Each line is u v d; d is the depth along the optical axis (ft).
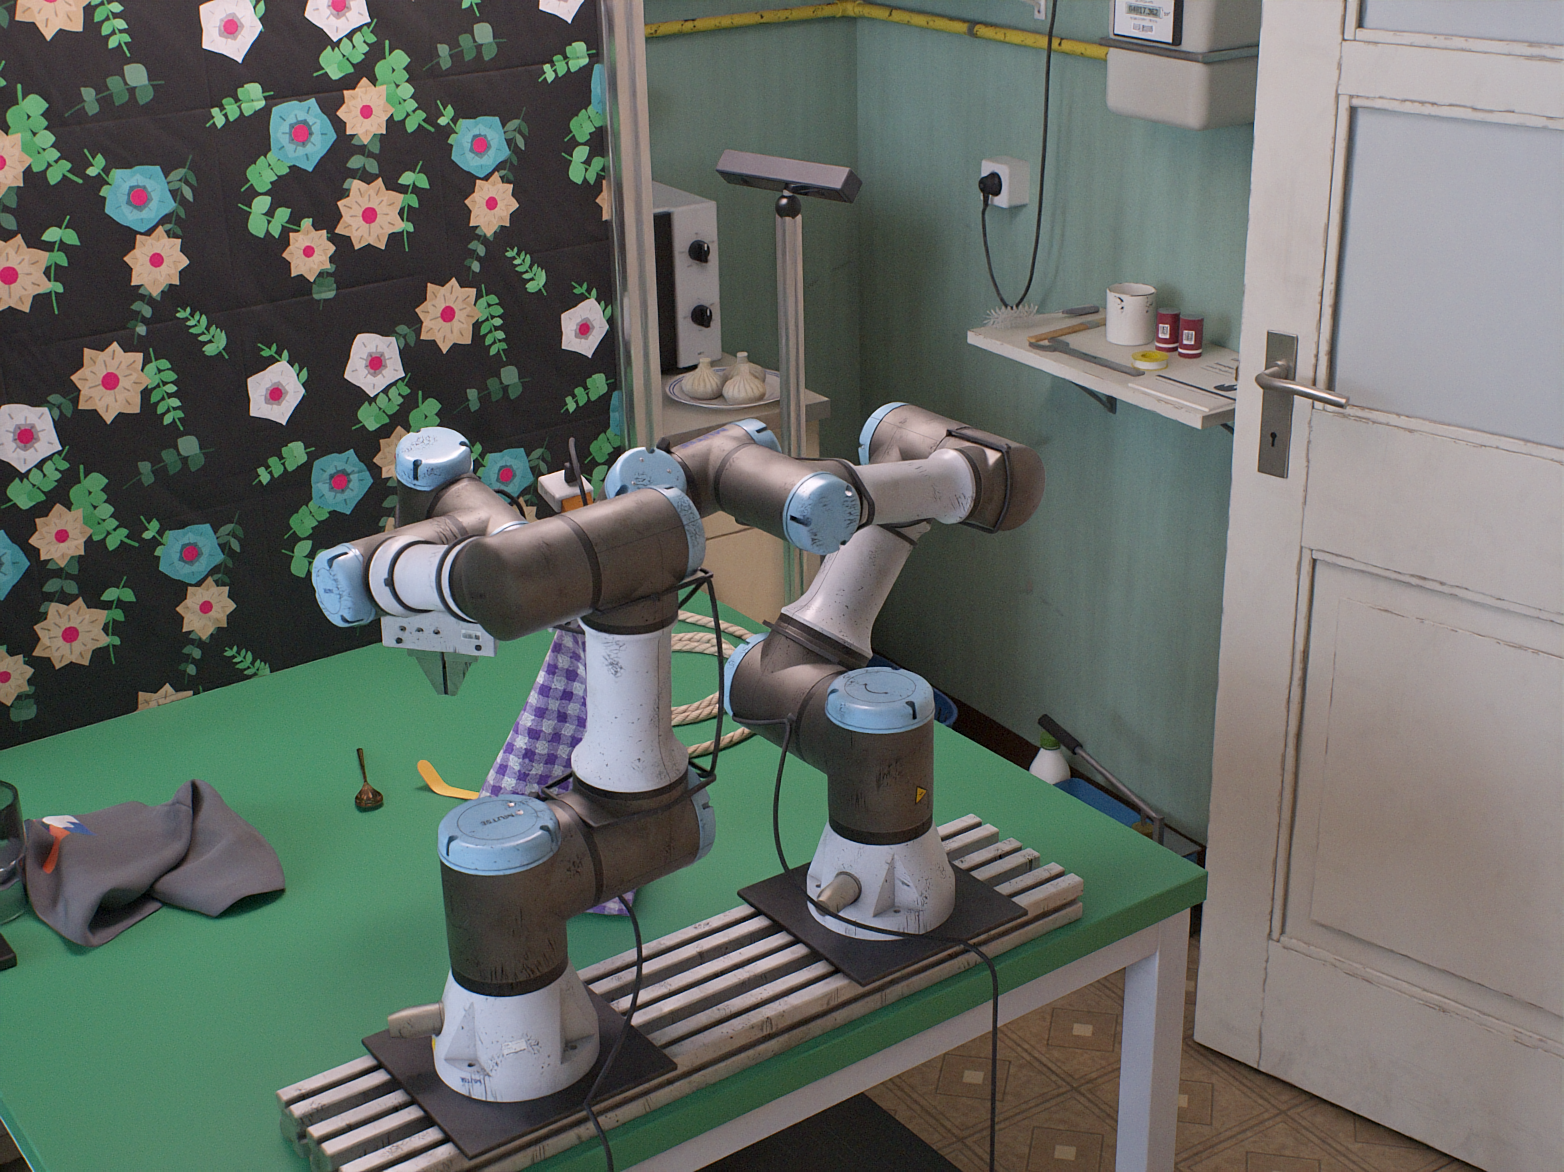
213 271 7.193
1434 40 7.524
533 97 7.708
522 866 4.958
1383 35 7.650
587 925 6.142
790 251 7.075
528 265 7.915
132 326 7.085
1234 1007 9.551
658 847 5.236
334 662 7.881
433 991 5.846
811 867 5.932
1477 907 8.521
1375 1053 9.086
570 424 8.248
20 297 6.834
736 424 5.665
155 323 7.129
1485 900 8.485
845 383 12.483
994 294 11.215
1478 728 8.265
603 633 4.986
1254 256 8.285
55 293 6.897
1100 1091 9.499
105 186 6.885
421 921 6.185
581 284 8.078
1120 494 10.705
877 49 11.603
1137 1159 6.714
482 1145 4.976
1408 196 7.828
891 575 5.993
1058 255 10.684
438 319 7.761
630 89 7.823
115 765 7.152
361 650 7.976
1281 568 8.648
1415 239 7.862
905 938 5.759
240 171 7.139
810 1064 5.556
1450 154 7.666
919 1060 5.866
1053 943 6.004
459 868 4.965
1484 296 7.745
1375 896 8.847
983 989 5.883
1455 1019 8.748
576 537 4.804
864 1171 7.851
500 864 4.941
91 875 6.240
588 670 5.111
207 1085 5.471
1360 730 8.644
